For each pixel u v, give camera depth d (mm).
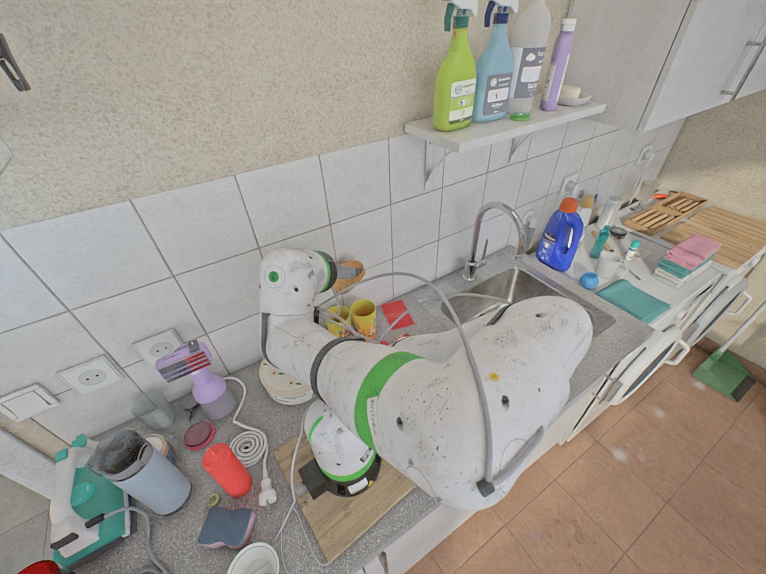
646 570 1335
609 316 1158
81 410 843
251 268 887
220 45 613
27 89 422
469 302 1347
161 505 710
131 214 678
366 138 866
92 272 695
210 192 735
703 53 899
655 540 1407
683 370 2024
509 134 823
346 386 403
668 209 1756
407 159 970
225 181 740
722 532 1419
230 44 620
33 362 726
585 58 1002
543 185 1413
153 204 689
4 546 1473
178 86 612
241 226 813
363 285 1150
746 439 1705
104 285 720
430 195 1094
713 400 1871
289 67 690
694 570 1330
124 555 700
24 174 566
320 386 464
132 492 653
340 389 411
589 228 1692
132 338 815
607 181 1702
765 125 1577
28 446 811
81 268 681
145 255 732
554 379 342
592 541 1412
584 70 1016
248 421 917
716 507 1488
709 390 1918
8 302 647
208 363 768
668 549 1383
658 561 1355
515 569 1352
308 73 714
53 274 661
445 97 769
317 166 835
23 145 547
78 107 558
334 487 744
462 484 282
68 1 494
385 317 1199
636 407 1856
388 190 992
